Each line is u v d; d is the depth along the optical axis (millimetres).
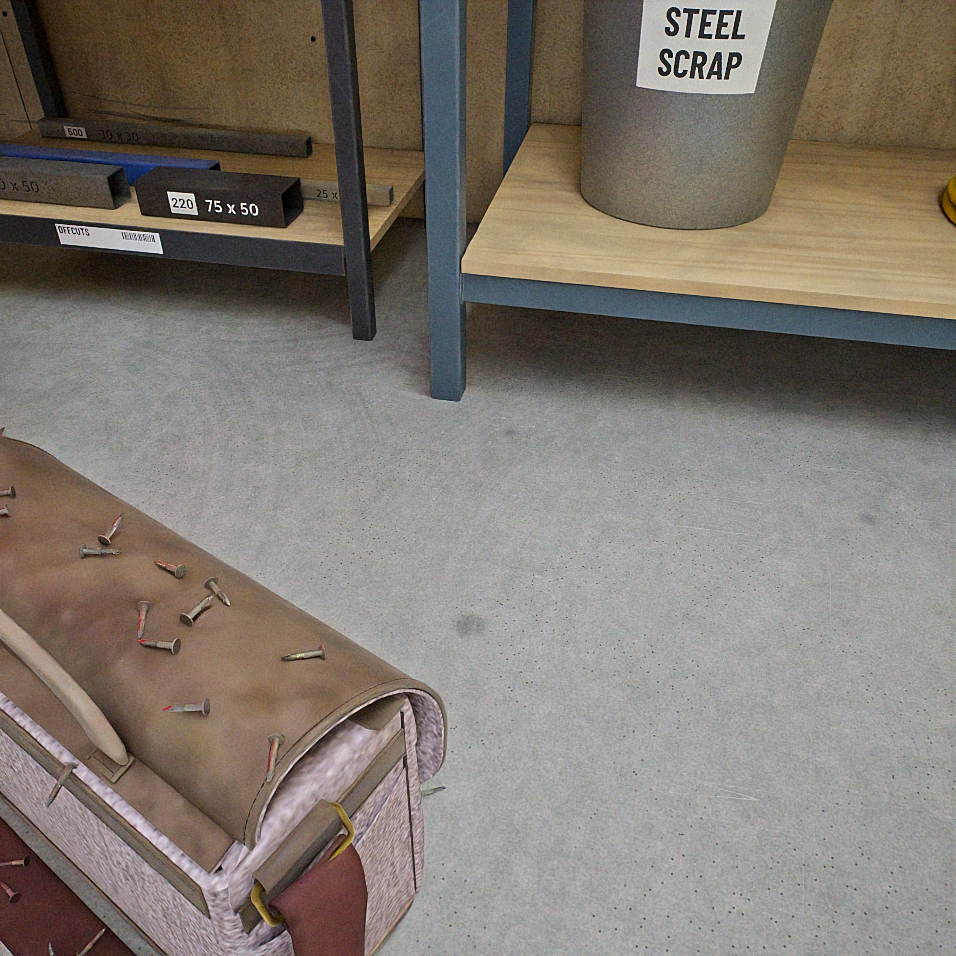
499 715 701
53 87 1527
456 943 558
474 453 992
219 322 1244
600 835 619
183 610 429
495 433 1025
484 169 1483
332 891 390
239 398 1081
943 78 1261
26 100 1575
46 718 419
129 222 1183
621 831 622
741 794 646
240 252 1154
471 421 1045
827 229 1038
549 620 785
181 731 377
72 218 1192
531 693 719
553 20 1317
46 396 1080
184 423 1035
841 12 1236
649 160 988
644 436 1023
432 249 957
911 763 669
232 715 375
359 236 1106
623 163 1010
